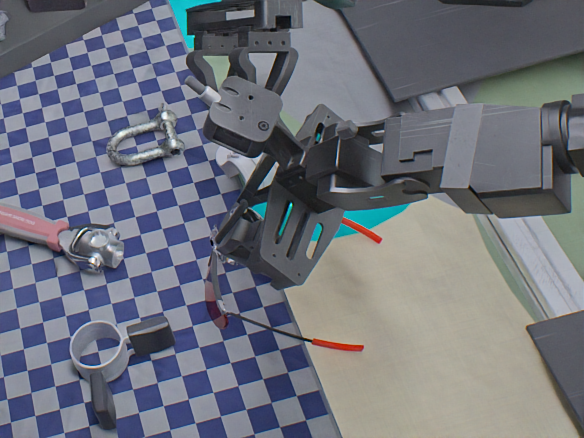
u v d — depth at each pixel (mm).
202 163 1155
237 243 794
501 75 1164
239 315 974
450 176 657
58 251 1091
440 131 679
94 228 1085
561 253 956
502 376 927
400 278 1013
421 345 961
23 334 1046
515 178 628
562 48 1116
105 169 1174
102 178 1166
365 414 926
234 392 962
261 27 813
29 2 1359
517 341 947
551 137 626
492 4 1176
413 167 681
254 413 945
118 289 1062
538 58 1112
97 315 1045
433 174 676
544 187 617
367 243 1046
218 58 1263
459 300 985
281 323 1002
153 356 1003
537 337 898
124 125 1215
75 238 1084
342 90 1192
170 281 1057
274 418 938
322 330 990
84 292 1067
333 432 919
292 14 818
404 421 915
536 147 630
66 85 1277
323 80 1207
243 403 953
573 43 1118
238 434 934
